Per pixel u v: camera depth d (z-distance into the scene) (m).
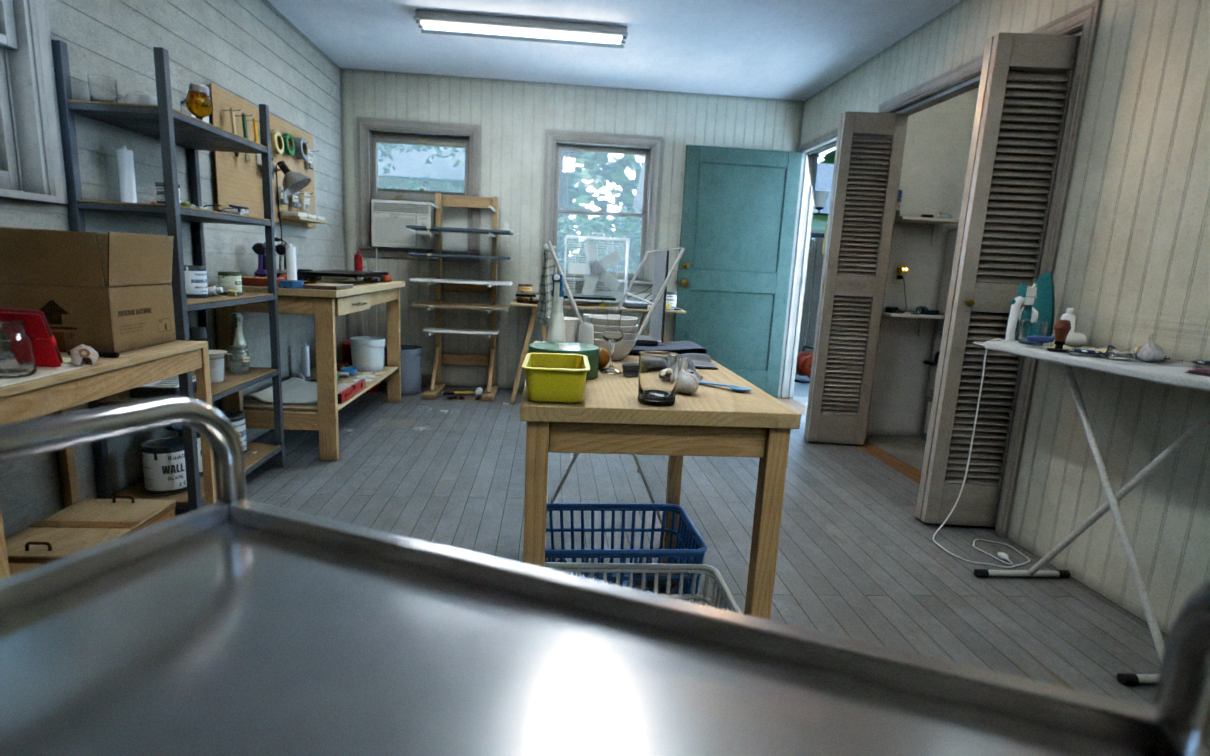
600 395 1.324
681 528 2.168
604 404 1.241
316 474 3.088
